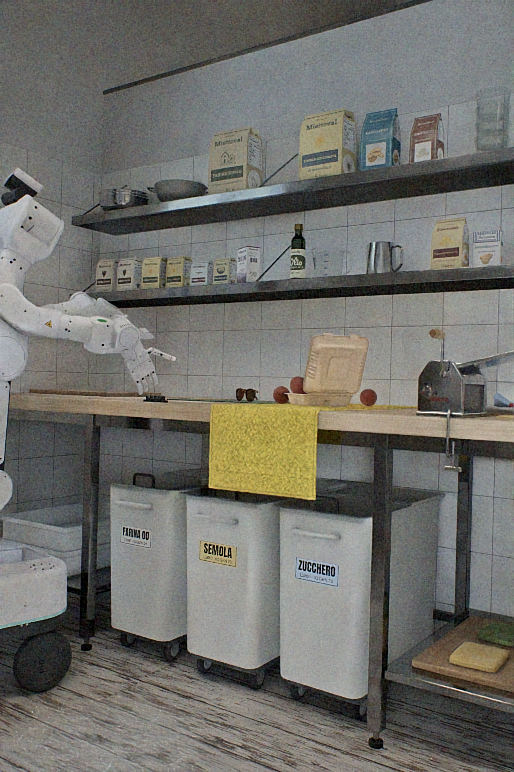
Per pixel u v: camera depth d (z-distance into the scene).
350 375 2.265
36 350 3.382
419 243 2.717
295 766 1.867
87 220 3.332
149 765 1.852
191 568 2.388
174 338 3.391
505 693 1.832
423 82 2.719
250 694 2.291
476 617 2.378
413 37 2.745
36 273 3.373
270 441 2.102
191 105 3.359
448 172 2.536
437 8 2.694
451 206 2.649
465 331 2.611
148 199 3.325
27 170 3.320
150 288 3.254
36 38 3.346
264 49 3.132
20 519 2.907
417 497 2.407
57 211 3.465
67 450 3.544
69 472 3.557
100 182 3.683
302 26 5.222
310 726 2.088
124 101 3.606
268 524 2.297
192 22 4.237
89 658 2.550
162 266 3.247
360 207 2.858
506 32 2.549
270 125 3.107
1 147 3.206
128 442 3.547
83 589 2.623
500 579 2.525
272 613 2.340
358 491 2.507
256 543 2.261
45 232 2.219
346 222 2.892
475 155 2.318
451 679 1.910
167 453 3.403
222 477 2.197
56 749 1.919
